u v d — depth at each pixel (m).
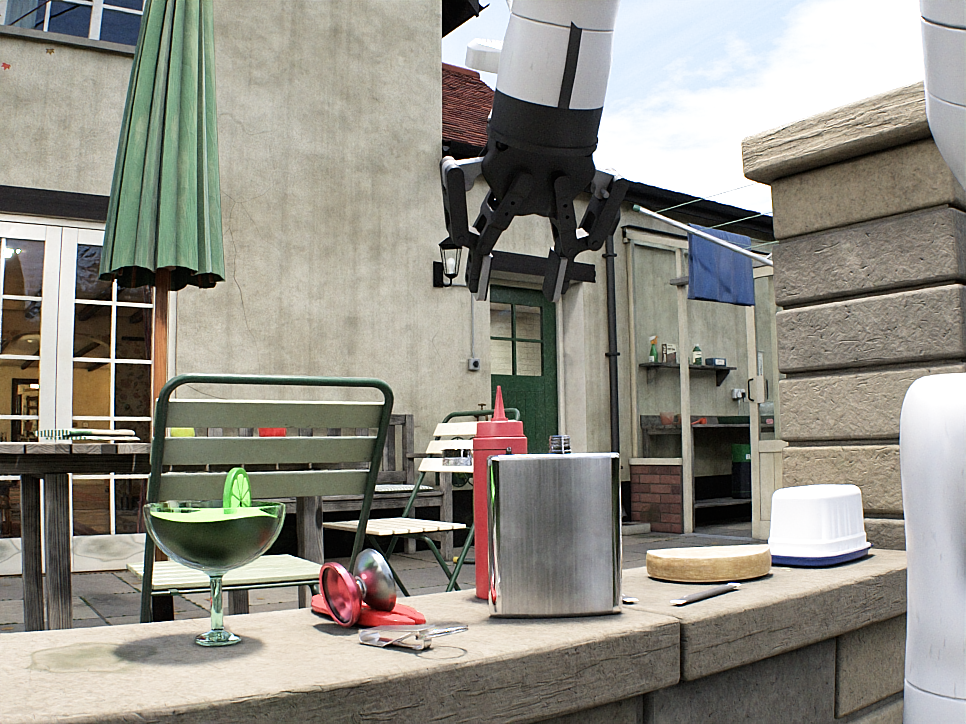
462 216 0.601
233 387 5.169
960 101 0.301
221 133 5.207
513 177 0.596
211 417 1.408
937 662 0.386
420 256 5.999
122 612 3.519
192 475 1.436
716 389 7.700
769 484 5.838
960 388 0.396
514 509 0.735
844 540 0.978
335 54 5.702
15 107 4.478
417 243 5.992
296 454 1.519
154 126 2.296
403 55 6.018
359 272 5.717
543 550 0.731
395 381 5.823
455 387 6.097
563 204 0.611
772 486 5.816
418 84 6.077
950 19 0.287
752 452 5.959
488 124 0.598
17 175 4.478
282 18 5.483
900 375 1.090
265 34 5.408
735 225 7.850
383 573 0.698
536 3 0.523
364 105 5.812
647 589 0.871
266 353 5.306
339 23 5.731
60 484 1.913
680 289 6.643
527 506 0.734
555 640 0.645
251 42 5.348
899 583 0.930
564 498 0.734
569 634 0.664
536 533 0.732
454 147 5.938
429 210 6.066
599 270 6.964
